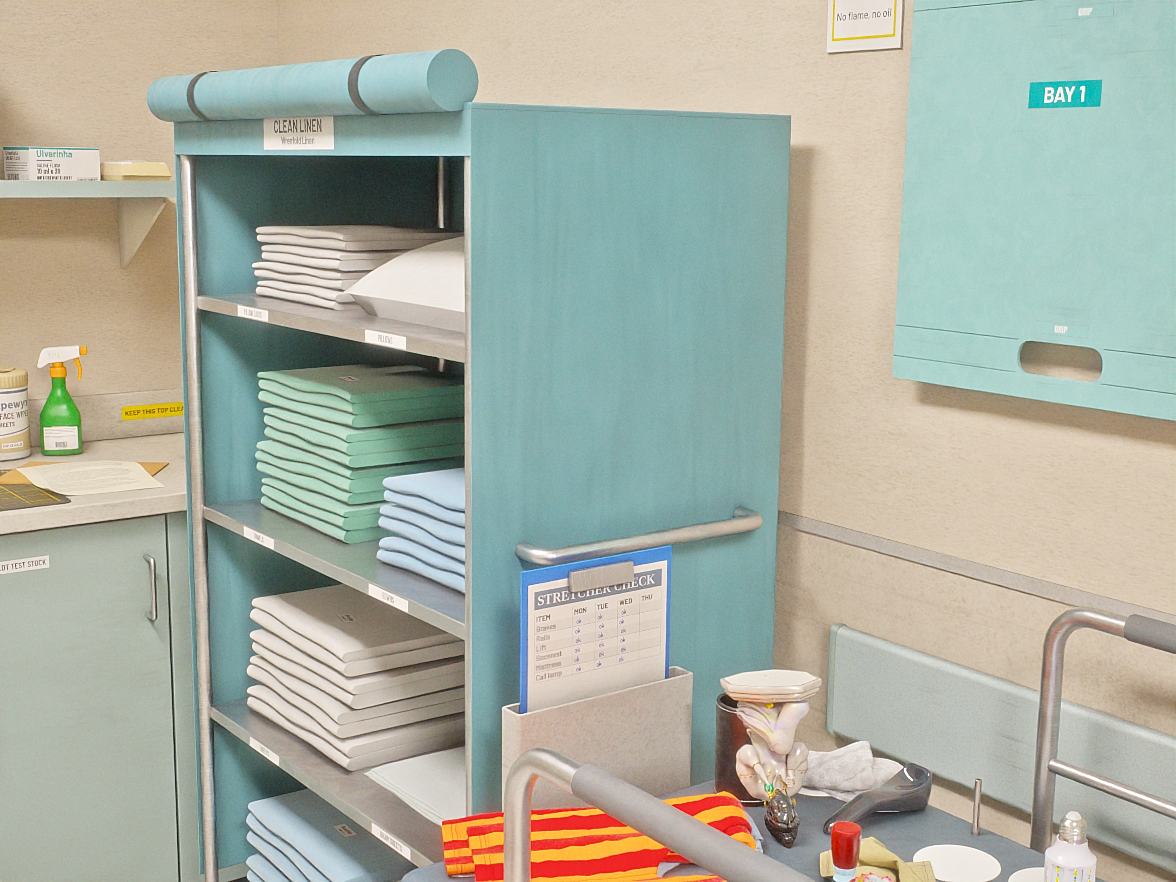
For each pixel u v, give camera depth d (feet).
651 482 6.781
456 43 9.459
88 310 10.847
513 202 6.132
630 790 3.975
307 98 6.700
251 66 11.303
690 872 5.542
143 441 10.968
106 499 9.084
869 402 6.986
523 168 6.137
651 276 6.610
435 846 7.077
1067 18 5.831
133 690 9.378
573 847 5.548
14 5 10.251
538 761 4.264
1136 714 6.003
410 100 6.043
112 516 9.053
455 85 5.959
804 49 7.102
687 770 6.466
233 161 8.539
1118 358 5.770
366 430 7.821
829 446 7.217
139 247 11.000
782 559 7.539
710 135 6.692
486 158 6.027
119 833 9.460
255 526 8.180
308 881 8.413
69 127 10.583
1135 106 5.630
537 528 6.442
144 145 10.913
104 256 10.859
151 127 10.925
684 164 6.629
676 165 6.603
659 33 7.915
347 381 8.087
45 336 10.694
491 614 6.365
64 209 10.644
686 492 6.914
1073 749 6.162
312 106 6.718
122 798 9.438
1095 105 5.763
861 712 7.095
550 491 6.455
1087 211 5.828
